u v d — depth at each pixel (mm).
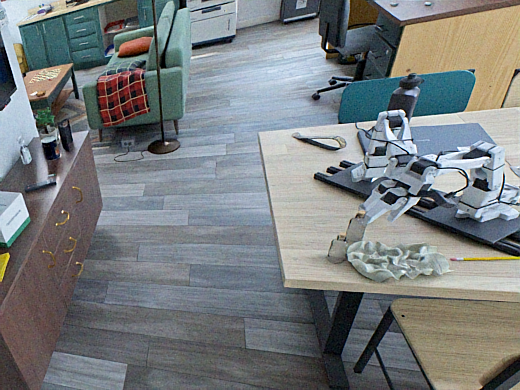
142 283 2180
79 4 5348
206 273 2101
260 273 1996
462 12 2083
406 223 1116
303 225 1225
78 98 4917
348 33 2948
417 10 2231
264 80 3757
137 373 1765
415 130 1391
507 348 1041
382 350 1534
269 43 4482
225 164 2848
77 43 5600
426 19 2151
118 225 2658
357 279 1023
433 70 2287
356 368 1488
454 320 1135
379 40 2493
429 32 2188
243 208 2419
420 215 1095
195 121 3514
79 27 5447
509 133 1274
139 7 5037
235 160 2851
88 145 2337
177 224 2485
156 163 3145
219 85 3976
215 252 2201
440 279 957
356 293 1326
